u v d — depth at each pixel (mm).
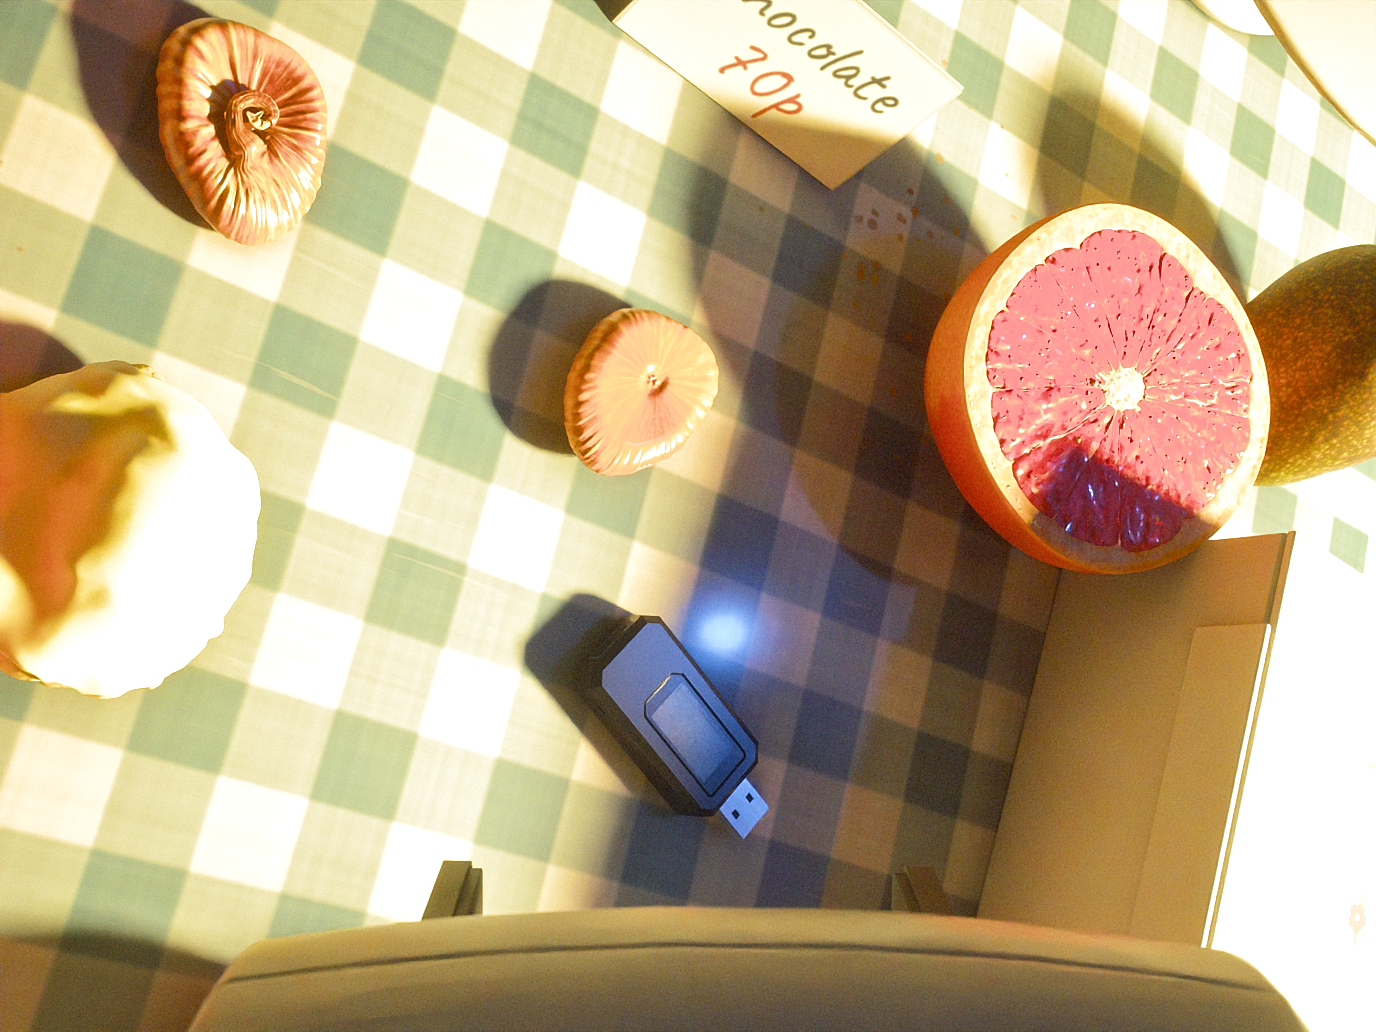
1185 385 478
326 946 91
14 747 345
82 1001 348
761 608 457
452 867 288
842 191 487
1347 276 522
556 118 433
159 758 361
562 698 419
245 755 372
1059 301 460
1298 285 531
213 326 377
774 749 455
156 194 372
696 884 437
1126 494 467
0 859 342
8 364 351
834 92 454
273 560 380
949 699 493
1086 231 465
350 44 402
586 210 436
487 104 422
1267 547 458
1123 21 565
